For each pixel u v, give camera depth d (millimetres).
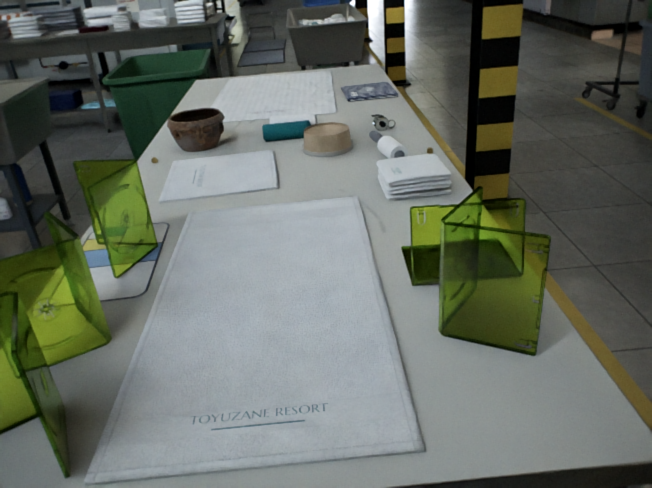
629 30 8081
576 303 2383
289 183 1434
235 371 800
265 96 2291
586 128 4394
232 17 9881
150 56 4239
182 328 902
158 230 1243
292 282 1001
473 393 732
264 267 1056
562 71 6159
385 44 6170
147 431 710
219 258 1101
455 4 12801
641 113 4482
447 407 713
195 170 1564
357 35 4415
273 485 630
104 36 4949
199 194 1400
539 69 6331
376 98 2125
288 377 780
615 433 657
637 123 4405
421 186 1286
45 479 662
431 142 1633
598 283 2502
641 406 1852
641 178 3471
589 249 2767
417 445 656
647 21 4188
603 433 658
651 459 622
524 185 3515
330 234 1155
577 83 5648
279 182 1446
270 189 1406
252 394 756
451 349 812
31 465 682
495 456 641
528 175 3651
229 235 1187
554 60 6692
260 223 1227
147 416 733
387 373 769
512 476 617
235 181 1465
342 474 636
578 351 788
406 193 1294
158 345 865
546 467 623
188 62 4289
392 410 708
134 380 797
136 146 3713
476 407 710
